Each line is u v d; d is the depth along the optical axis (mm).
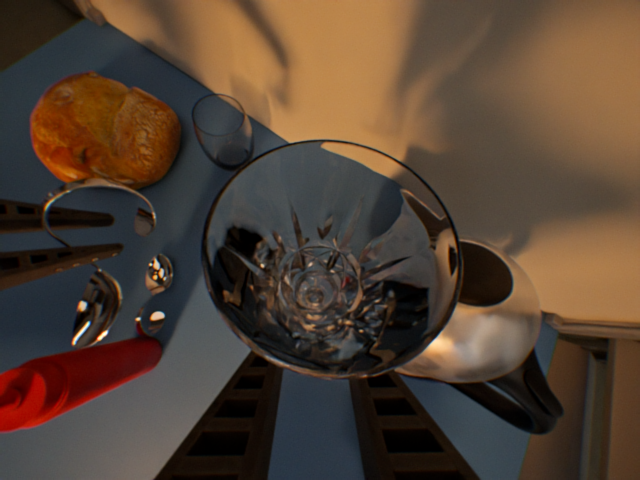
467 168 294
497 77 206
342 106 322
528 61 188
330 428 354
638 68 161
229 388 69
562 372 902
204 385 343
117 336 342
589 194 242
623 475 605
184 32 373
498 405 240
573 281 351
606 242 274
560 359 919
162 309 359
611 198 234
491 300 169
